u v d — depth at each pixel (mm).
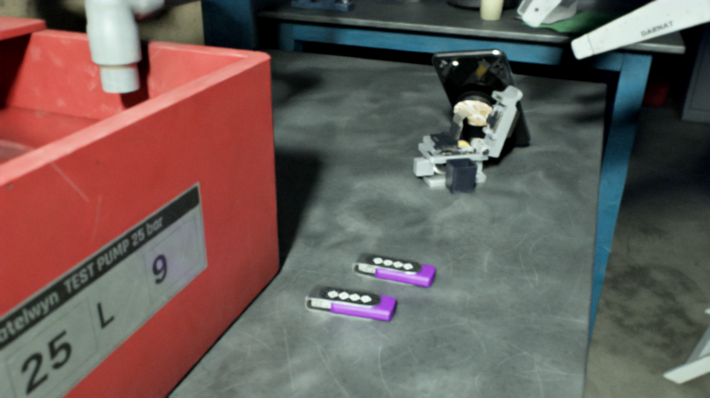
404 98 810
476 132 648
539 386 342
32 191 222
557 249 473
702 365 1455
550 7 513
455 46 1073
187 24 953
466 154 571
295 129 699
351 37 1130
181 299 324
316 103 785
